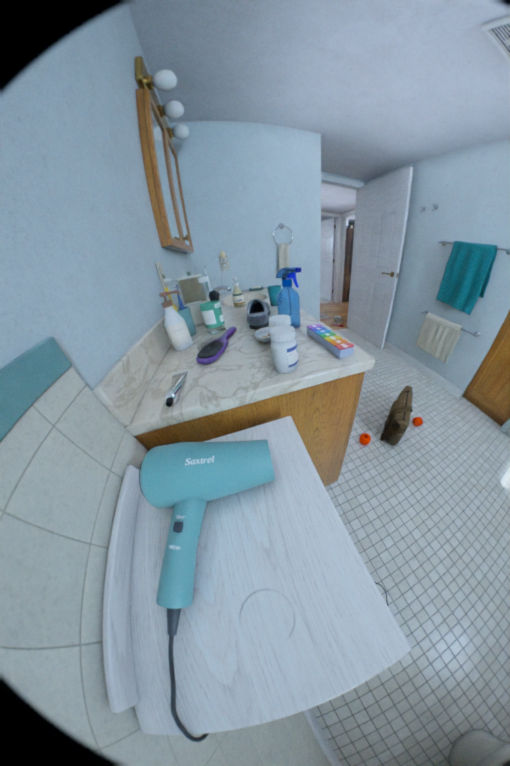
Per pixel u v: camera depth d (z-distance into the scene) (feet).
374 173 4.446
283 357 1.127
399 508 2.736
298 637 0.344
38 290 0.339
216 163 2.429
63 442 0.404
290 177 3.155
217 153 2.295
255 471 0.688
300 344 1.573
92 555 0.334
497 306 3.275
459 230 3.365
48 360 0.385
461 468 3.196
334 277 13.249
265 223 3.684
